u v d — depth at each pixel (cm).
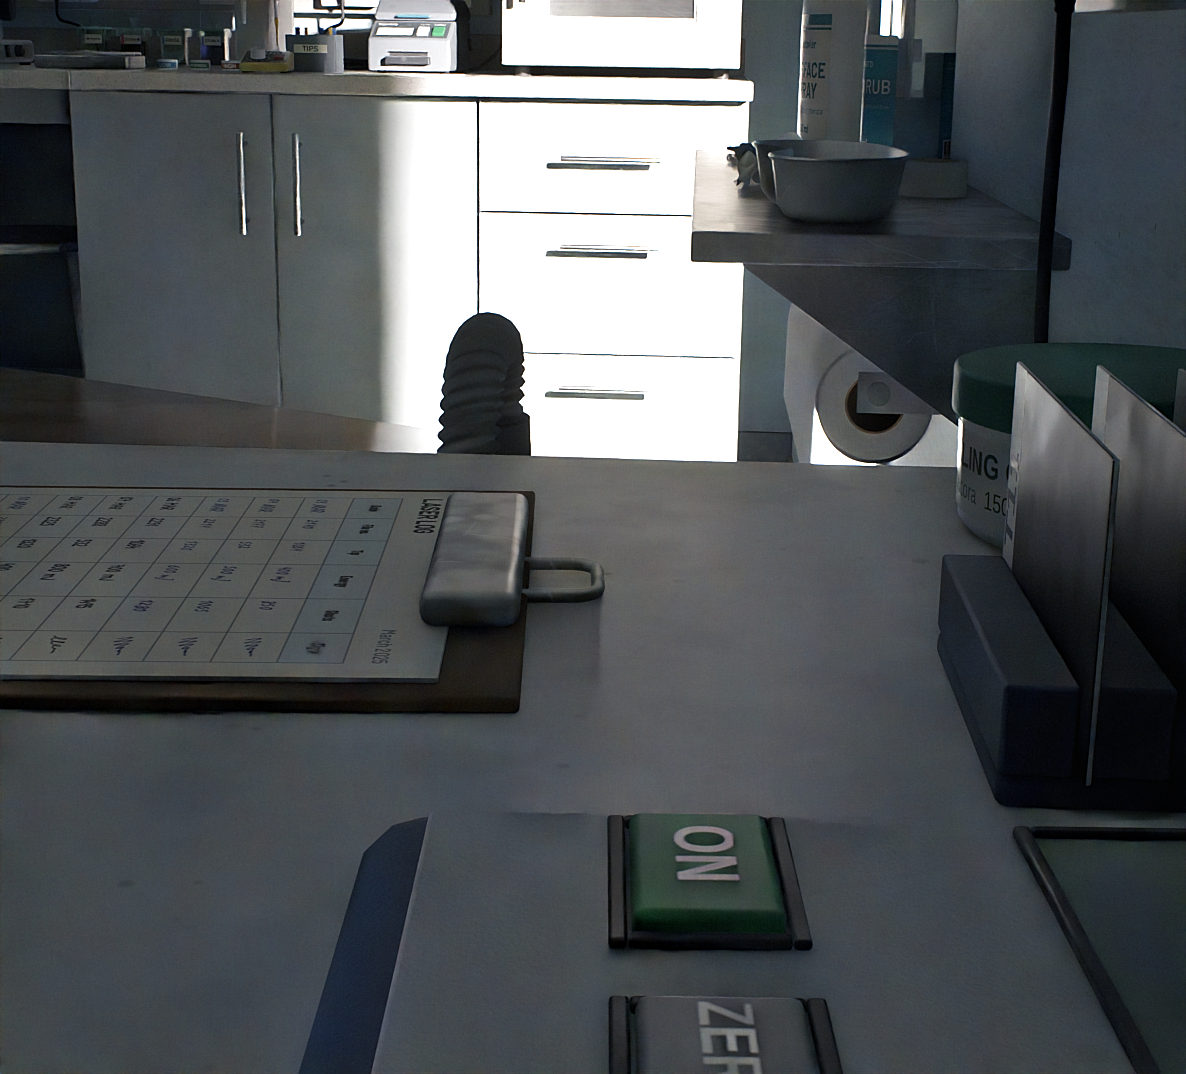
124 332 318.1
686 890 19.2
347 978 18.4
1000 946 18.8
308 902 26.8
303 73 309.6
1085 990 17.9
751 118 361.1
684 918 18.8
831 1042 16.7
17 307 374.1
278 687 34.7
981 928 19.1
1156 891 19.8
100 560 42.4
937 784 31.4
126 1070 22.4
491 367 64.2
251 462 54.2
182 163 310.1
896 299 112.3
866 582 43.1
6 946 25.3
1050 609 33.1
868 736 33.6
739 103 304.7
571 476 53.1
